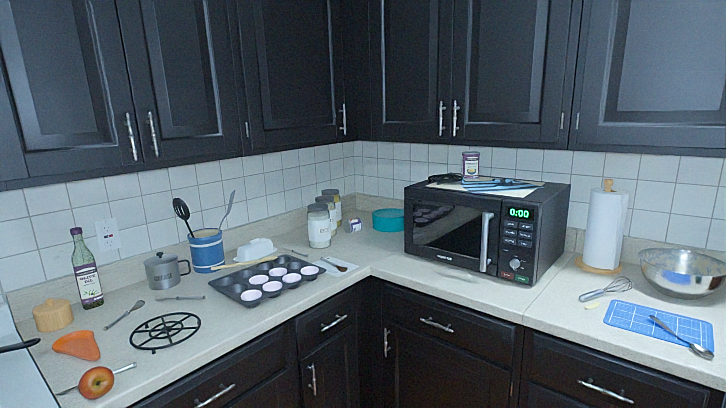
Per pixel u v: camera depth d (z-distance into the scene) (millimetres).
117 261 1432
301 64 1542
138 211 1467
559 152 1593
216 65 1279
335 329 1479
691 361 945
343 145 2256
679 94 1070
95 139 1059
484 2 1351
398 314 1532
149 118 1123
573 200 1598
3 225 1183
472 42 1414
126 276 1452
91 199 1347
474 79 1435
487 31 1365
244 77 1364
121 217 1426
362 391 1705
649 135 1131
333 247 1774
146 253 1501
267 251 1705
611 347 1034
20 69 923
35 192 1229
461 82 1465
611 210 1371
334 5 1625
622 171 1465
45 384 945
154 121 1160
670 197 1388
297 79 1538
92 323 1210
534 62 1290
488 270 1402
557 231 1453
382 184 2239
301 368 1366
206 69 1261
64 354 1060
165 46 1155
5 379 968
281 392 1307
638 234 1475
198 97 1251
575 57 1225
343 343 1523
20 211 1208
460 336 1361
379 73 1698
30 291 1242
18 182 962
